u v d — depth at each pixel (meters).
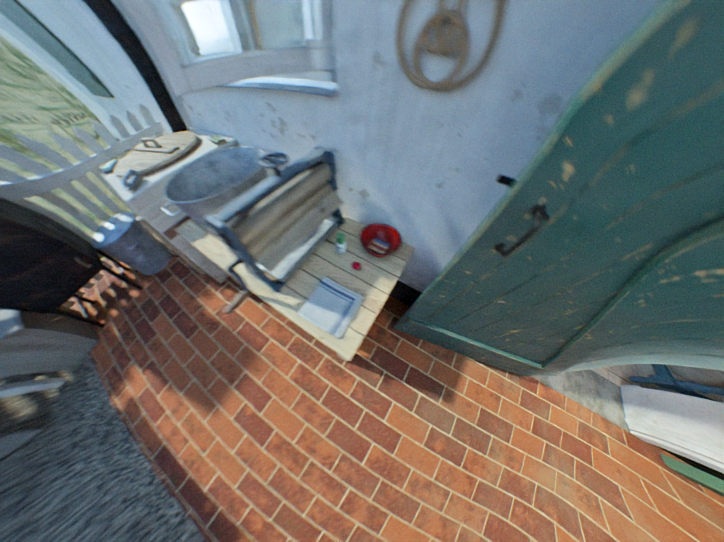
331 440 0.864
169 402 0.900
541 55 0.239
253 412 0.914
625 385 0.921
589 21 0.199
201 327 1.148
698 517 0.682
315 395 0.974
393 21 0.312
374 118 0.512
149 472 0.707
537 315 0.526
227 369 1.022
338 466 0.805
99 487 0.659
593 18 0.197
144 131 1.058
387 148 0.562
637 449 0.773
